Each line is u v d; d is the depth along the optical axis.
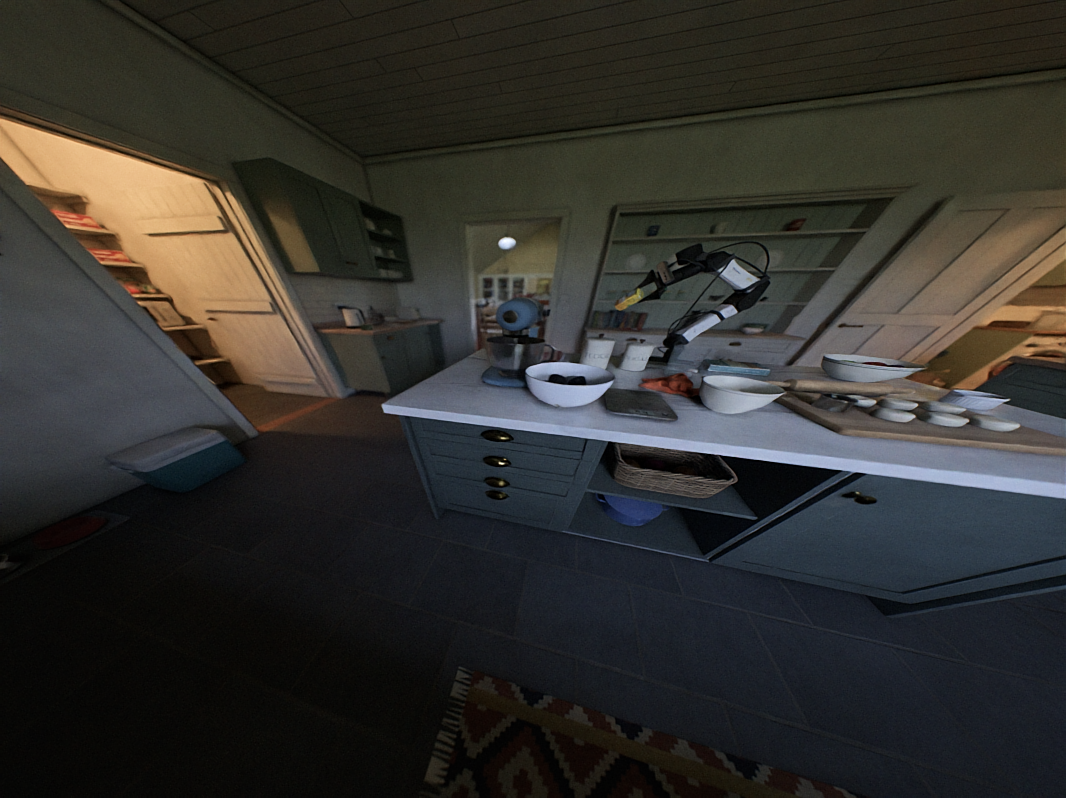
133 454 1.244
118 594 0.912
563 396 0.602
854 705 0.679
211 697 0.682
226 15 1.129
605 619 0.855
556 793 0.553
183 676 0.719
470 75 1.425
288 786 0.560
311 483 1.456
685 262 0.863
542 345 0.773
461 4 1.078
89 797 0.546
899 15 1.104
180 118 1.305
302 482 1.463
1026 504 0.511
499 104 1.639
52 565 1.007
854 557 0.740
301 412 2.327
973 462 0.476
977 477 0.446
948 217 1.666
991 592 0.685
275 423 2.125
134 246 2.066
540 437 0.714
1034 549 0.577
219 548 1.080
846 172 1.743
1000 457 0.492
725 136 1.761
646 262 2.319
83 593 0.914
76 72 1.034
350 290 2.476
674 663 0.754
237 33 1.207
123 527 1.173
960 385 3.041
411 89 1.526
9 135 1.699
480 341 3.766
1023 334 2.652
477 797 0.548
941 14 1.098
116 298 1.222
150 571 0.989
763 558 0.852
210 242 1.765
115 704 0.669
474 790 0.555
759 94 1.539
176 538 1.122
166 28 1.187
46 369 1.099
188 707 0.665
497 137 1.981
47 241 1.046
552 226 9.585
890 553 0.695
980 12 1.089
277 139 1.703
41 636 0.799
